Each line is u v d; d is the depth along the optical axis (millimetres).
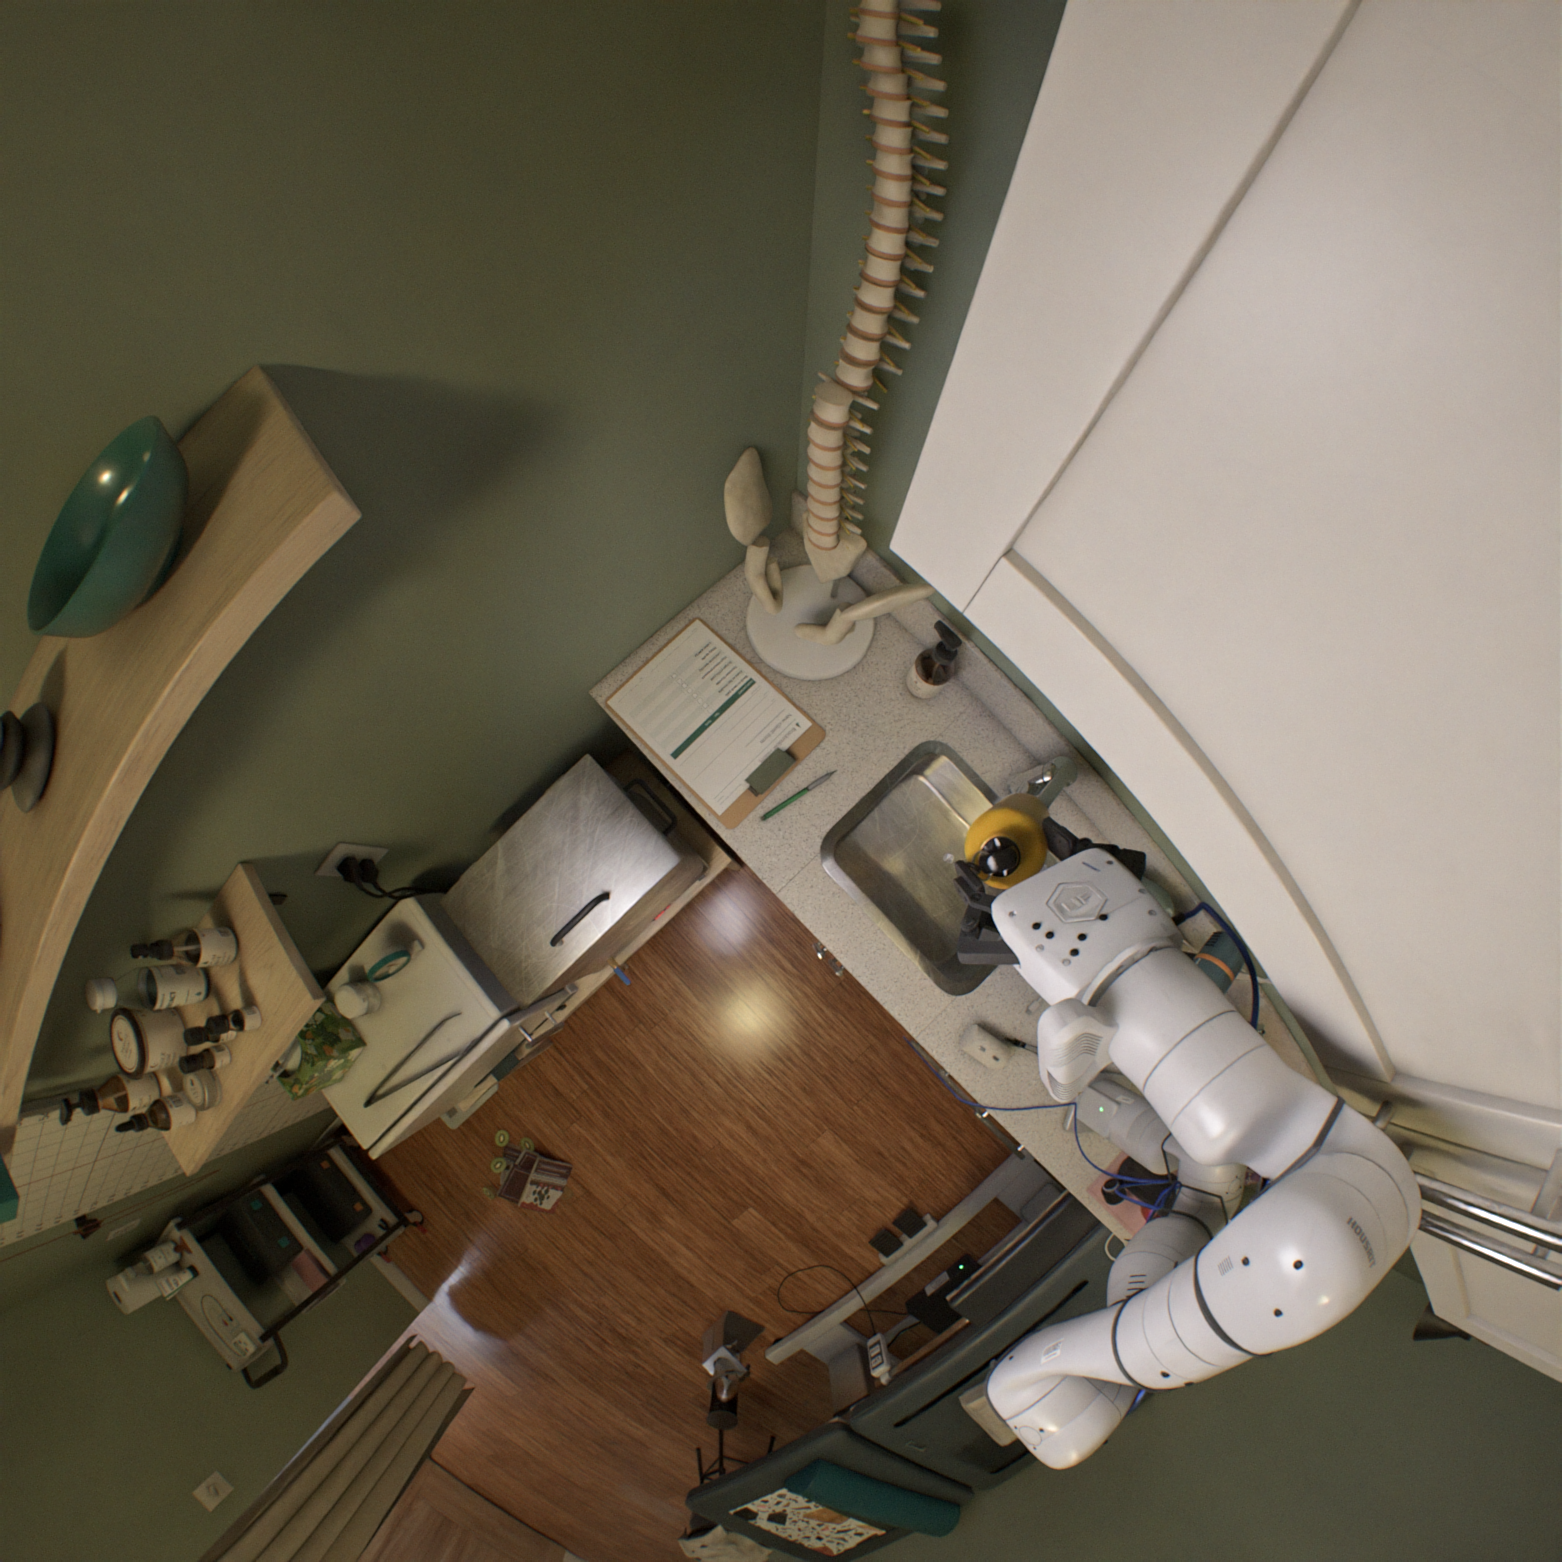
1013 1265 988
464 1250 1507
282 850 537
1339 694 113
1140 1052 234
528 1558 1032
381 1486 656
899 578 807
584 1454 1353
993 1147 1594
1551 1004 69
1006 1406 252
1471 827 88
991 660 794
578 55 133
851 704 881
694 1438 1390
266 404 177
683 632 892
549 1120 1595
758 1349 1473
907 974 823
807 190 334
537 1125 1591
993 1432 857
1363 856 135
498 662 645
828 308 471
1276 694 135
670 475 602
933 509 200
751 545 711
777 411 630
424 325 255
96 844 154
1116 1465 832
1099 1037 250
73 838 144
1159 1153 563
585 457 484
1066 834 390
